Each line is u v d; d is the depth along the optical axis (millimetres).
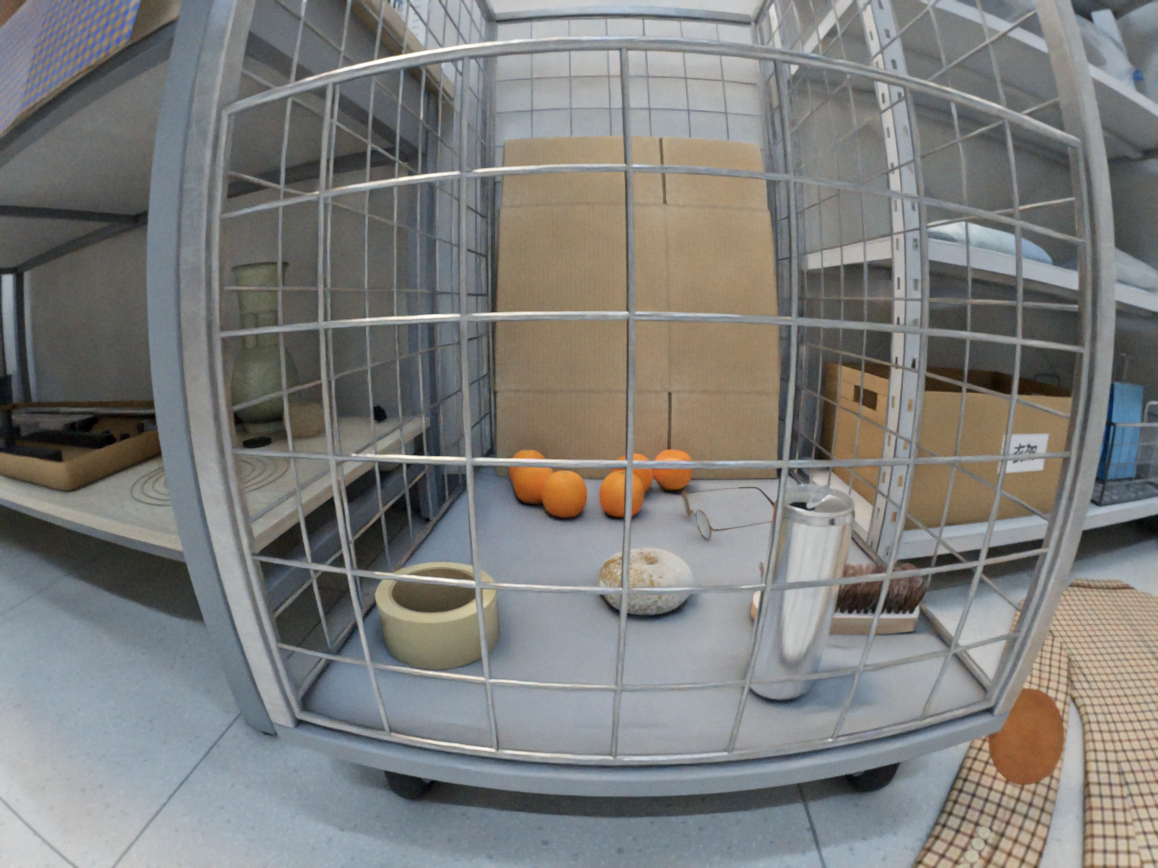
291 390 341
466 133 213
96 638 500
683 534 636
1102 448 687
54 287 1130
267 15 361
